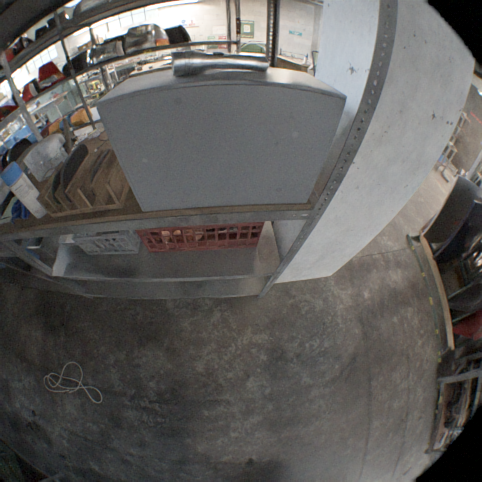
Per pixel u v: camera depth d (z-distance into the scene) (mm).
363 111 203
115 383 891
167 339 1061
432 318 806
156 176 350
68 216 454
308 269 1038
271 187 383
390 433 385
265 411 774
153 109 237
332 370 850
